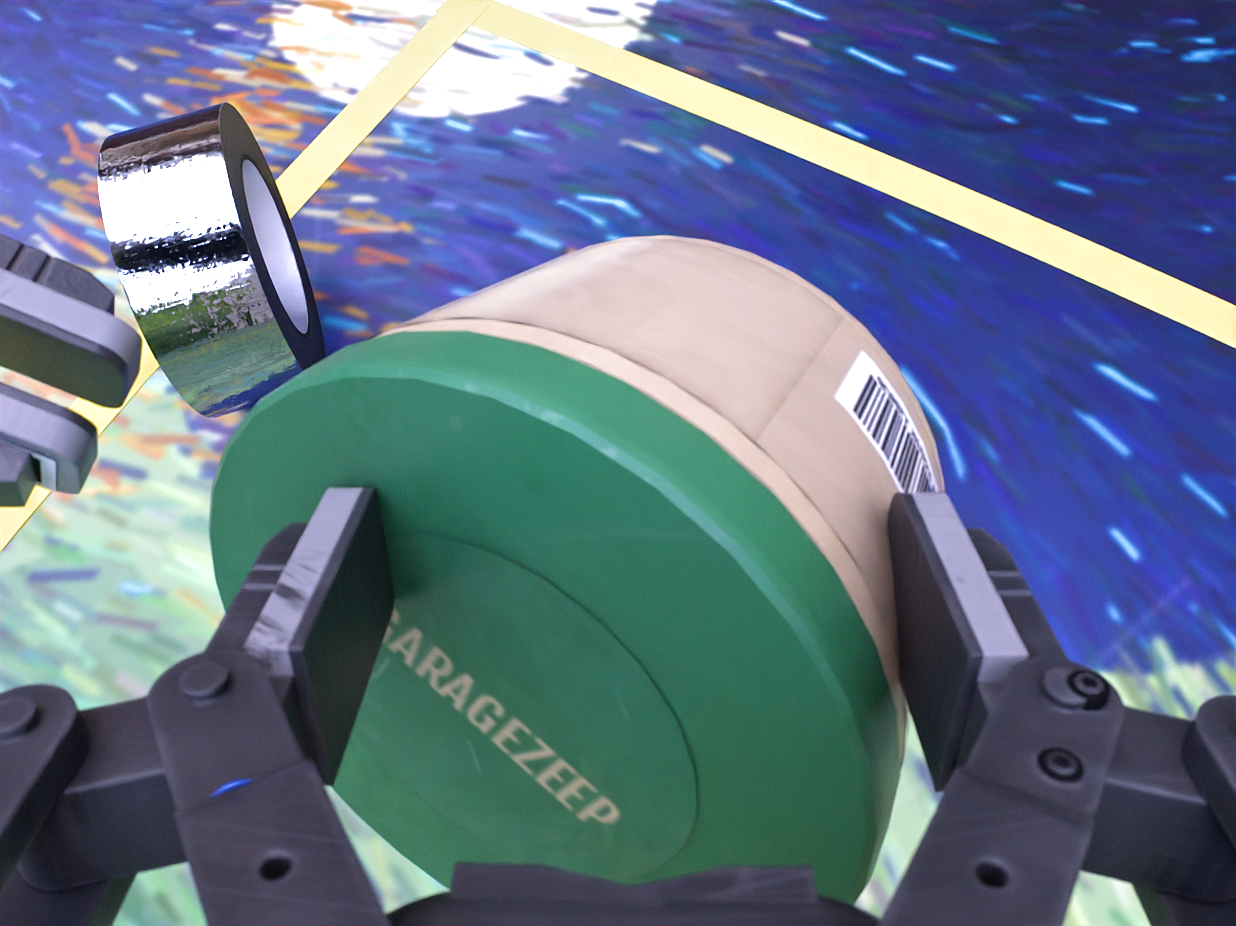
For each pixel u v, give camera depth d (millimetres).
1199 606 388
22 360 145
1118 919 336
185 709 95
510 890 80
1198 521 404
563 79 535
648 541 116
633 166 504
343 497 132
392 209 497
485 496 126
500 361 121
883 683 124
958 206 485
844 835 126
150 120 535
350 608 123
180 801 85
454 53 548
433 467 128
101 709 101
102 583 409
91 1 587
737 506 115
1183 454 419
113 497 427
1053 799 85
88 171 519
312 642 108
